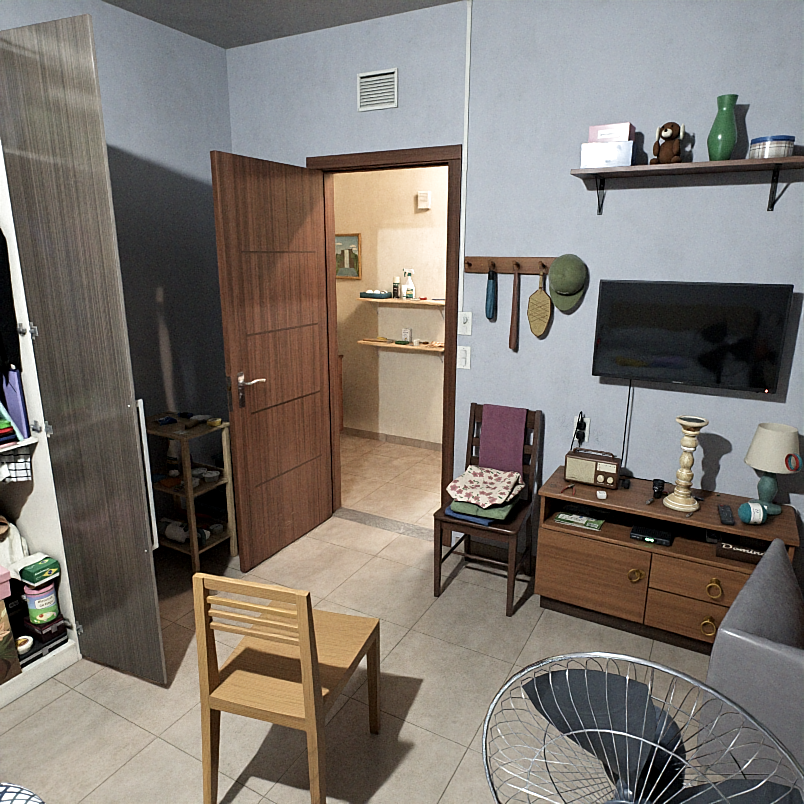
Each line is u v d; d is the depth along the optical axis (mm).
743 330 2411
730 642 1532
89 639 2414
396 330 5039
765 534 2283
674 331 2535
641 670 2448
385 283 4990
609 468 2676
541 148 2734
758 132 2333
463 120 2878
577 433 2910
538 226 2818
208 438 3714
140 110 3025
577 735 793
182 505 3597
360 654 1876
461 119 2882
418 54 2913
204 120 3382
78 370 2074
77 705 2247
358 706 2248
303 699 1668
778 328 2352
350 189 4954
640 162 2553
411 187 4688
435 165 3035
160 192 3189
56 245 1975
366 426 5411
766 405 2526
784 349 2450
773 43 2251
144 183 3098
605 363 2702
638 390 2763
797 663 1436
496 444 3049
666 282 2509
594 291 2761
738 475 2638
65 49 1775
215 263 3585
